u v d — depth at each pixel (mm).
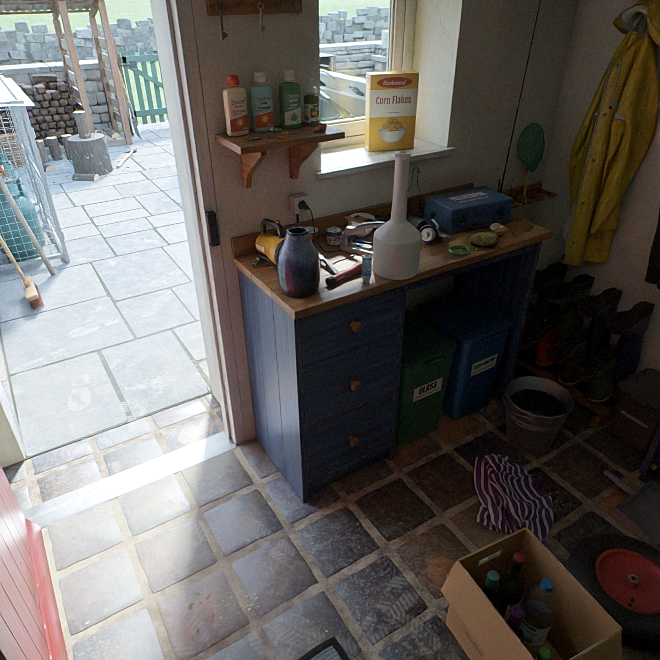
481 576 1657
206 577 1855
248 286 1925
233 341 2120
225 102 1628
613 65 2090
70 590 1819
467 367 2333
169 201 5044
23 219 3510
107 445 2389
